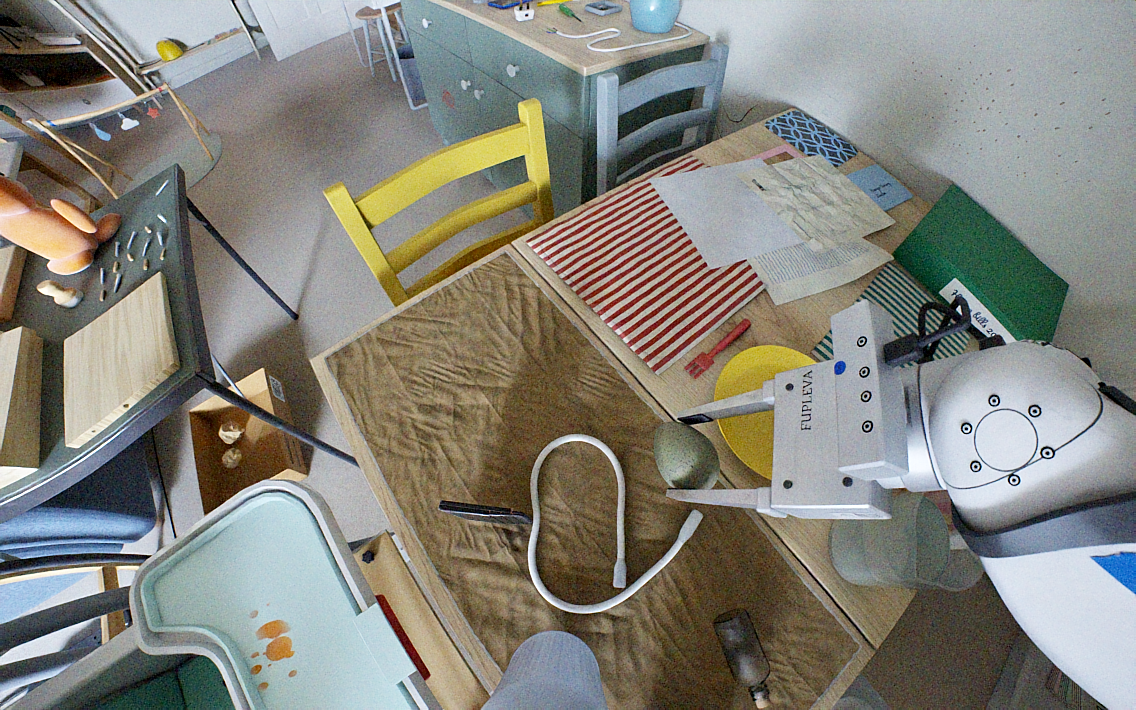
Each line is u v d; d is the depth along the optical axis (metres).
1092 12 0.409
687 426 0.380
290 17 2.408
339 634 0.363
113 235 0.683
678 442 0.363
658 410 0.493
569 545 0.419
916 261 0.590
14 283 0.608
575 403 0.495
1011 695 0.797
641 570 0.407
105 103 2.178
